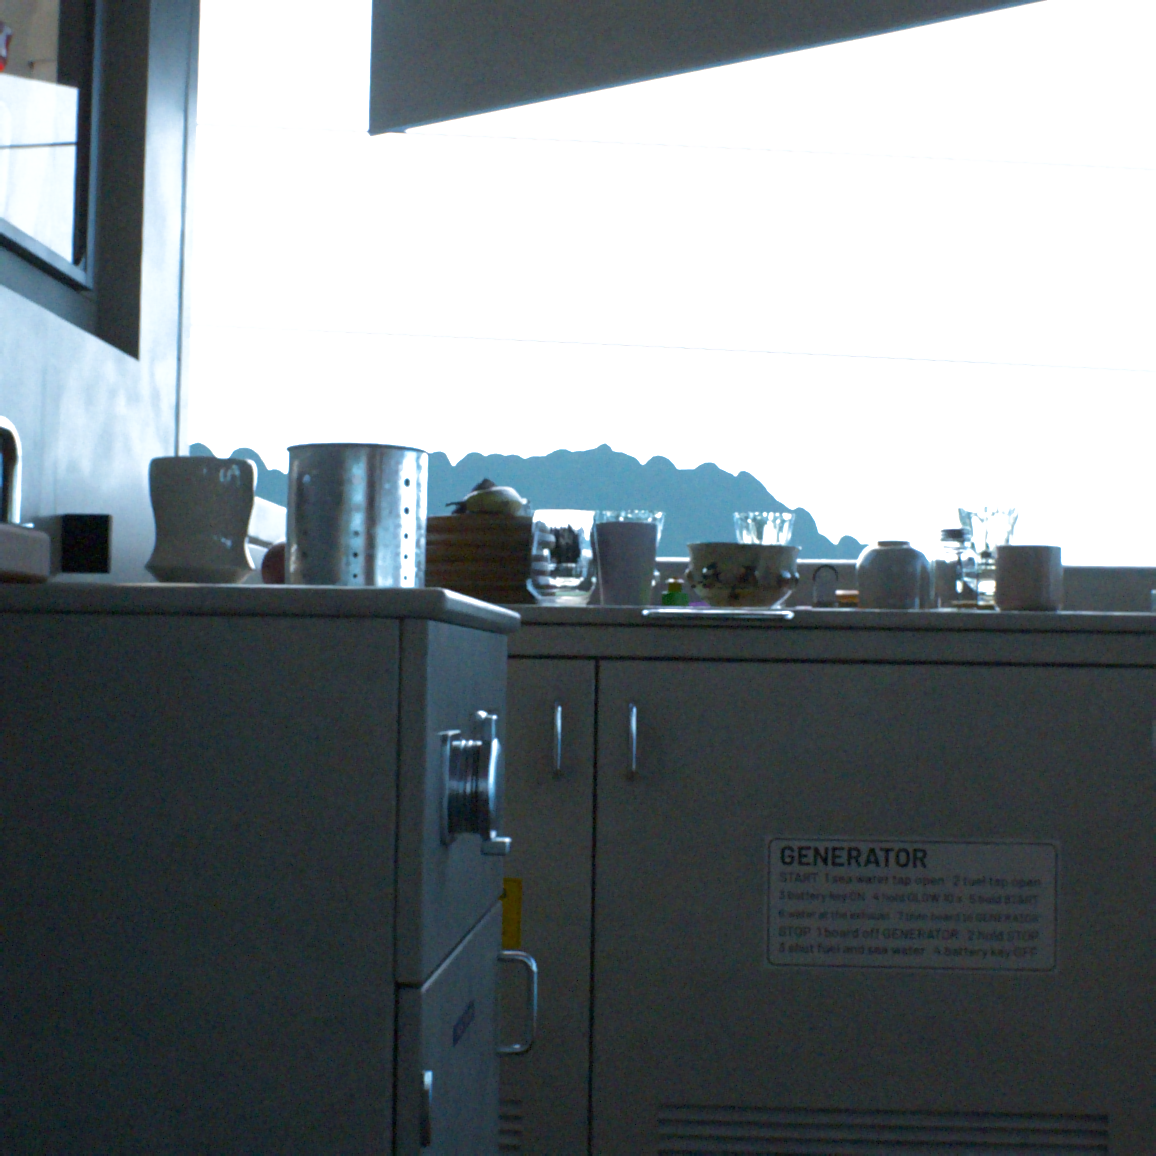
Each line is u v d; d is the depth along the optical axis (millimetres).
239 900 1358
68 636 1373
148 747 1366
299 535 1637
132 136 1916
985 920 2262
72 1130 1357
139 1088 1356
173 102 2011
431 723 1374
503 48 3146
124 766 1366
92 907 1363
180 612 1370
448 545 2450
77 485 1721
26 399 1587
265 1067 1351
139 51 1919
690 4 3131
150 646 1369
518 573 2459
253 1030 1353
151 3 1924
